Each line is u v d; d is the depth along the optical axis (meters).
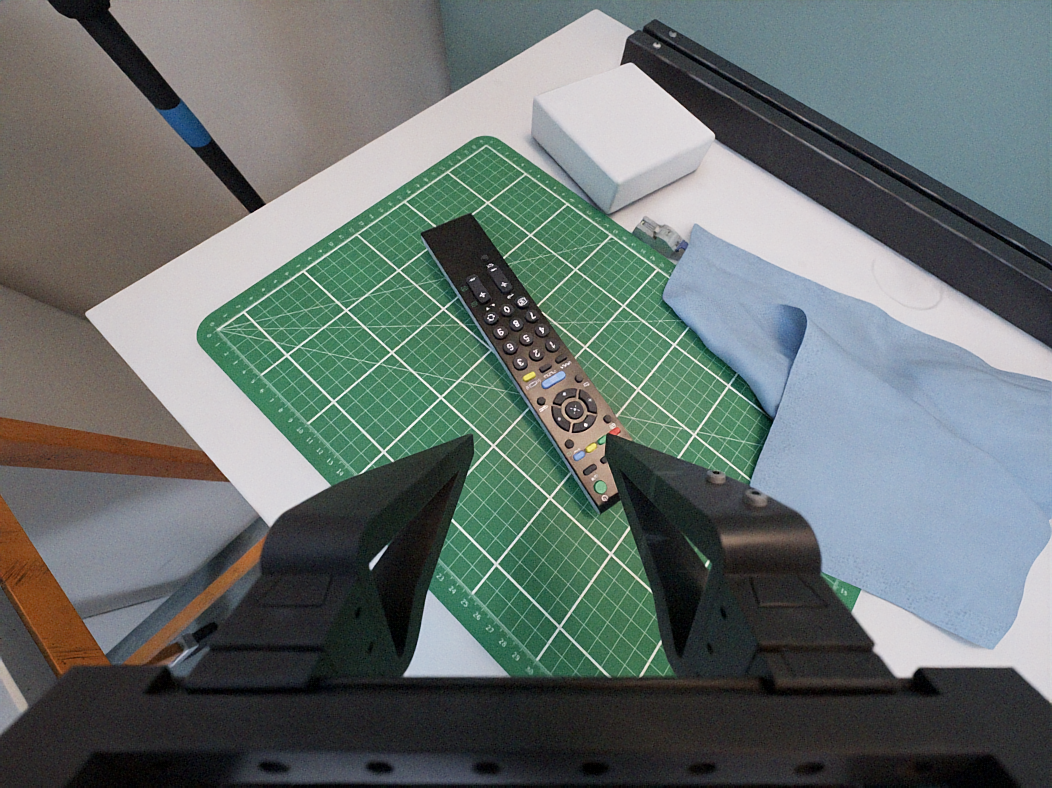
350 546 0.066
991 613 0.206
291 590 0.064
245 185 0.458
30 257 0.533
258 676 0.052
